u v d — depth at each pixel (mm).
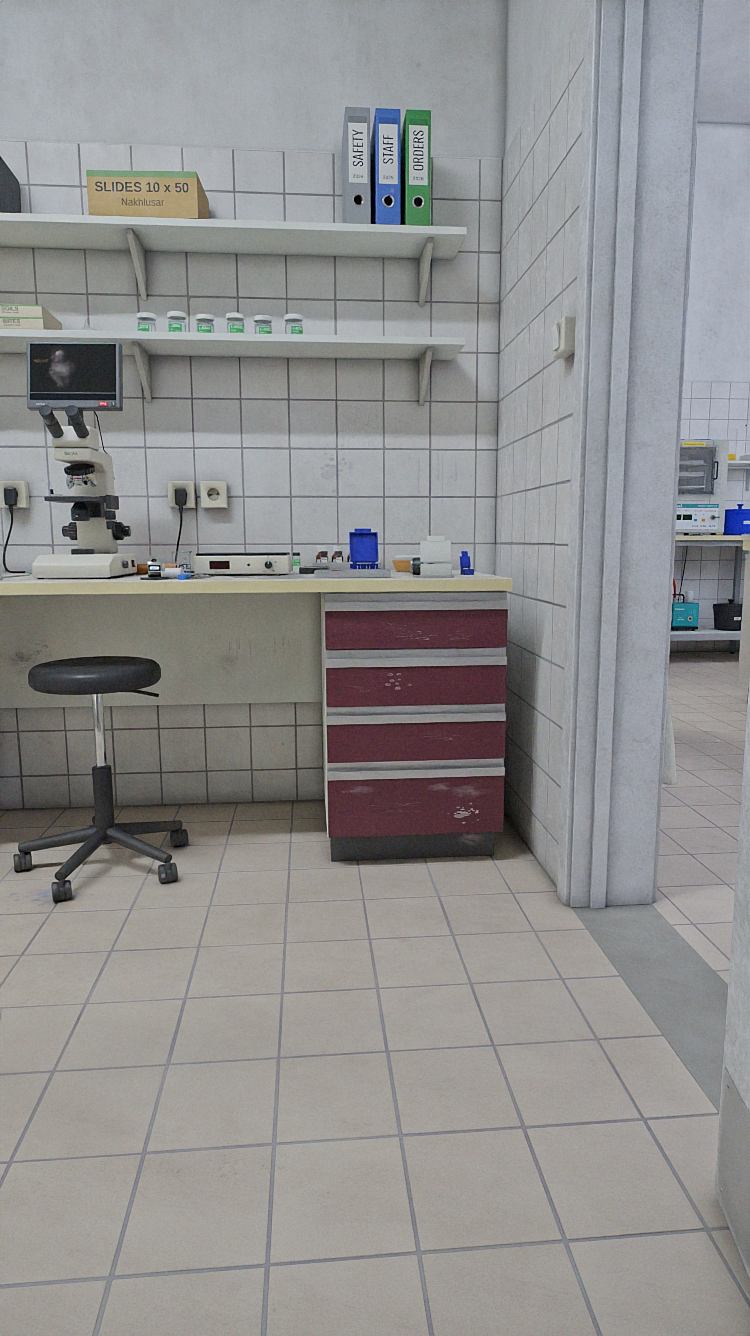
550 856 2182
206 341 2383
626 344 1796
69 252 2496
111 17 2414
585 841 1987
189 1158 1199
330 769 2205
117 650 2669
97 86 2439
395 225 2362
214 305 2557
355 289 2587
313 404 2631
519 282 2390
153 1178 1162
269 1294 983
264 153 2501
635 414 1834
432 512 2720
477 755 2220
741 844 1034
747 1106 1003
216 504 2612
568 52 1920
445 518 2727
